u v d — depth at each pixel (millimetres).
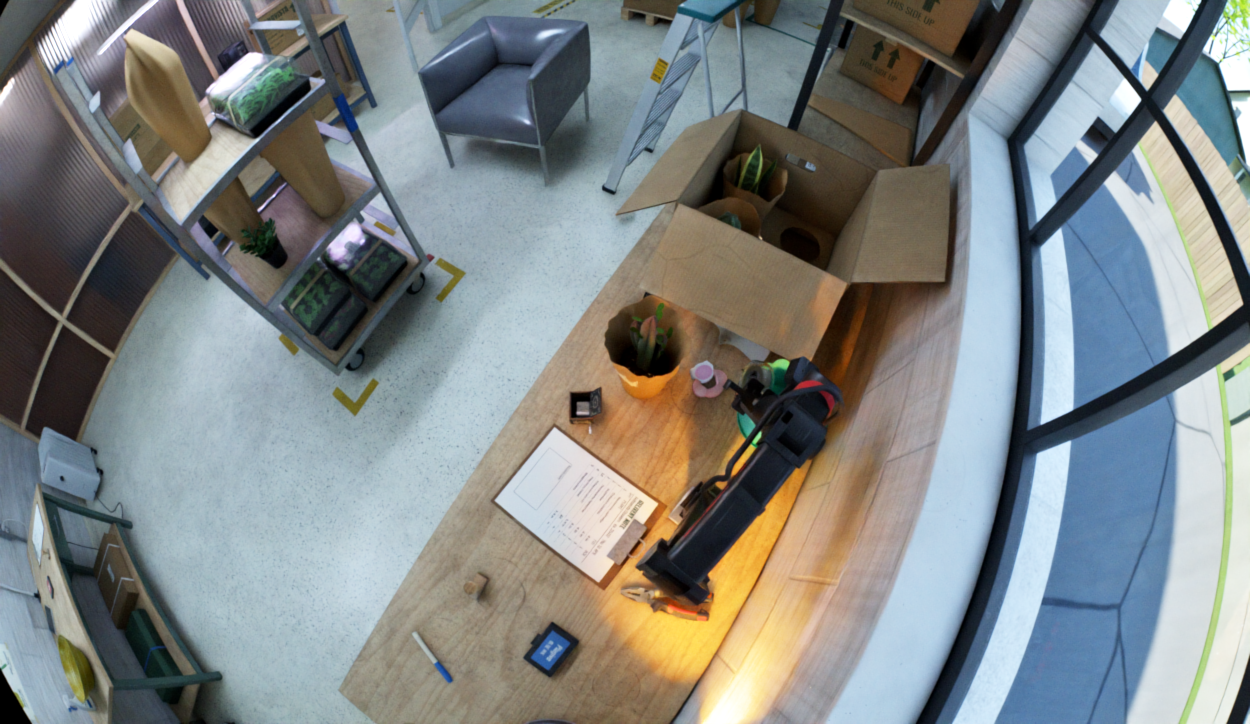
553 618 794
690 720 646
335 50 3301
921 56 1267
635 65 3028
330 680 1235
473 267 2151
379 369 1888
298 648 1271
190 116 782
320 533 1531
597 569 842
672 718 707
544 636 761
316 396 1801
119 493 1332
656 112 1996
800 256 1209
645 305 878
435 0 3080
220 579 1321
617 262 2203
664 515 903
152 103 607
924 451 512
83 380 1423
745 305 819
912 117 1464
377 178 1427
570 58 2017
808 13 3871
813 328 796
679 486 931
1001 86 735
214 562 1352
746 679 583
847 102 1445
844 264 902
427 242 2209
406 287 1905
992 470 464
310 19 801
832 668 405
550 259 2192
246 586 1344
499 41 2112
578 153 2538
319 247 1328
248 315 1958
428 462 1727
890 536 479
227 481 1550
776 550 864
